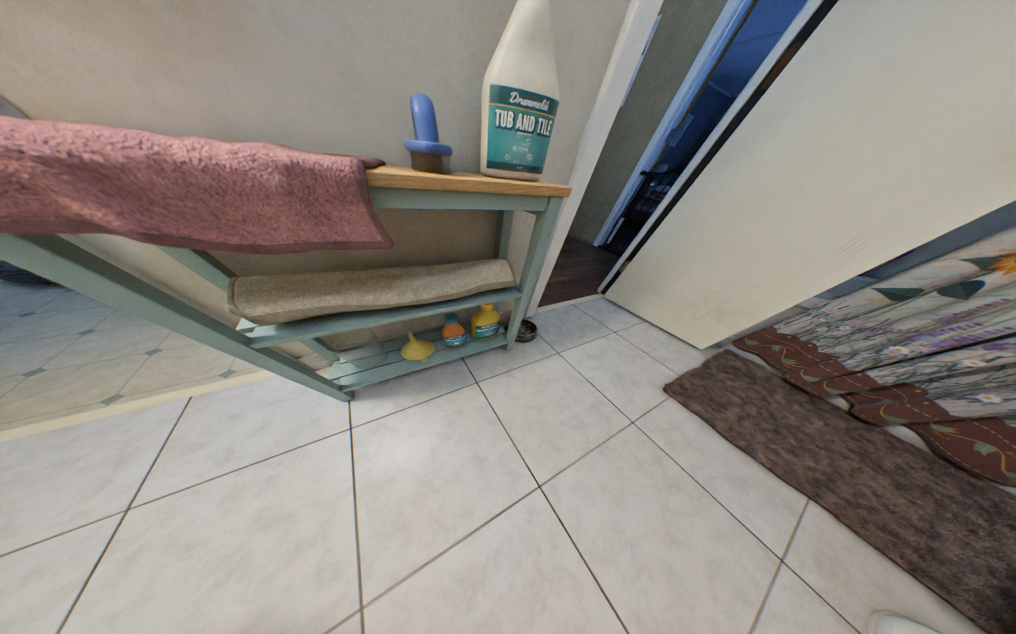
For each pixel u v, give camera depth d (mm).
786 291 669
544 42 229
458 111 331
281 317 324
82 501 397
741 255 718
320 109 273
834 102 491
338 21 231
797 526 473
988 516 516
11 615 302
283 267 403
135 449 468
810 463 576
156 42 201
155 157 151
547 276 802
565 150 452
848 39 453
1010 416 526
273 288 322
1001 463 526
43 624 299
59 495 400
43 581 326
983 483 572
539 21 216
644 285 1033
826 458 592
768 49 2221
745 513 482
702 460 567
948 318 523
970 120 397
